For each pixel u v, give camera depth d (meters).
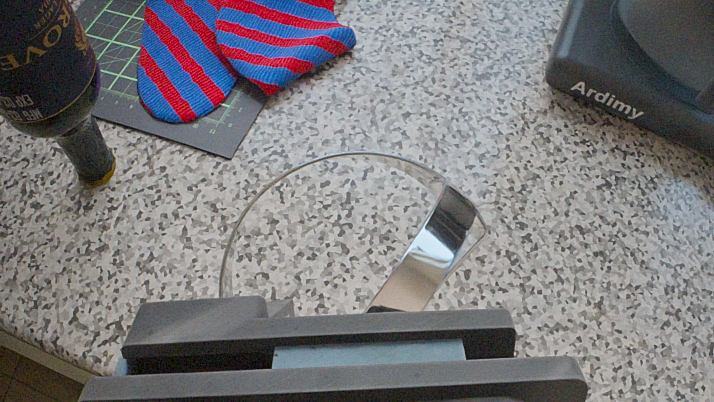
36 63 0.193
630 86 0.359
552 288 0.348
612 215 0.370
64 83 0.212
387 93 0.360
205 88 0.330
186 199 0.317
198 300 0.132
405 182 0.346
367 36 0.369
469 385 0.117
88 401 0.106
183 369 0.129
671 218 0.379
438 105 0.365
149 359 0.126
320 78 0.354
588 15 0.369
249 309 0.131
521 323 0.338
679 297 0.365
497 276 0.343
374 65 0.364
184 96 0.326
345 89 0.355
